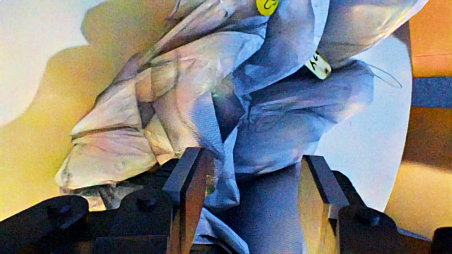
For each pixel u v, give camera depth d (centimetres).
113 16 27.6
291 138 26.2
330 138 44.5
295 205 24.1
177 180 8.9
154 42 29.8
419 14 96.1
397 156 54.3
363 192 50.0
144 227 6.6
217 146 18.3
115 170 21.4
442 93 189.7
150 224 6.7
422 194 107.0
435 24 92.3
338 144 45.6
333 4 27.0
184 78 22.2
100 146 22.6
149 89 22.7
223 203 25.3
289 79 32.1
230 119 20.3
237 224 27.5
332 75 29.8
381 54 49.0
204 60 21.7
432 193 103.5
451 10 89.0
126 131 22.8
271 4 23.2
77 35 26.3
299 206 11.4
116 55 28.1
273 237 22.6
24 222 6.6
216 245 22.6
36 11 24.6
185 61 22.0
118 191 22.6
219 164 17.4
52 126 25.9
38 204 7.3
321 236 8.2
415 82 172.2
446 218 105.4
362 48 27.9
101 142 22.5
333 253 7.4
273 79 25.4
